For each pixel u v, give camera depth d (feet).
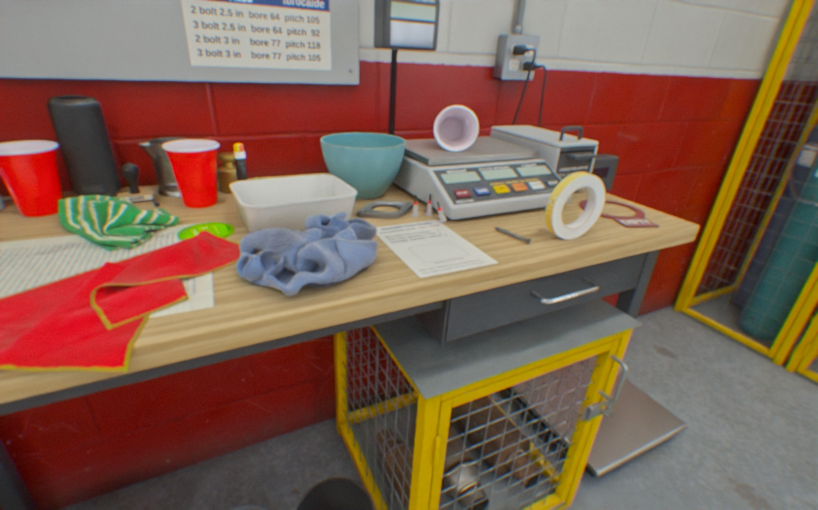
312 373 4.470
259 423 4.425
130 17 2.577
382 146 3.198
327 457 4.412
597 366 3.265
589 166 3.295
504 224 2.668
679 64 5.066
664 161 5.726
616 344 3.138
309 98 3.307
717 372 5.969
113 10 2.529
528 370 2.755
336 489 3.551
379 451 4.373
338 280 1.818
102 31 2.545
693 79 5.296
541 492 4.044
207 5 2.722
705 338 6.716
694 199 6.469
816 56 6.088
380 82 3.510
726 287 8.053
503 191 2.775
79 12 2.466
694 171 6.153
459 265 2.102
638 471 4.441
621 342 3.149
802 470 4.551
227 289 1.792
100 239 2.045
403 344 2.739
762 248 7.093
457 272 2.038
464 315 2.377
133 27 2.603
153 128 2.922
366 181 2.812
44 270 1.861
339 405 4.454
